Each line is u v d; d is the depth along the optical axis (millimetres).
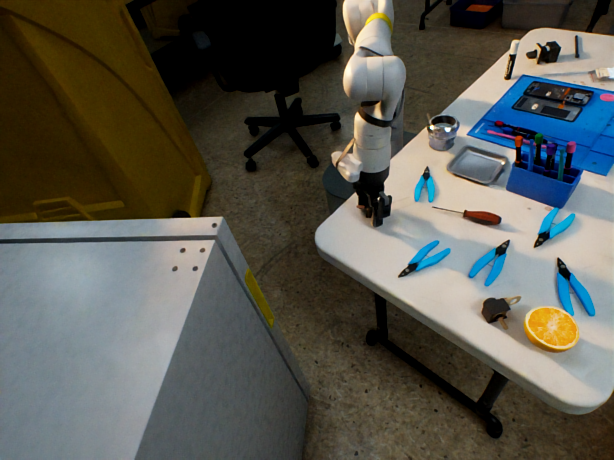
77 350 495
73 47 1159
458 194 874
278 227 1772
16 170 1360
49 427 433
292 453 1011
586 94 1020
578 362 595
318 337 1371
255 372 748
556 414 1085
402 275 751
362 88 620
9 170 1360
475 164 927
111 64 1314
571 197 811
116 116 1337
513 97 1077
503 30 2646
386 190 924
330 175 1492
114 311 527
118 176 1359
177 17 3543
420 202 878
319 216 1772
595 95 1018
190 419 505
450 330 671
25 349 511
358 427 1153
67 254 623
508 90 1099
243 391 686
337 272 1544
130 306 528
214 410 573
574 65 1132
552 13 2439
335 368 1286
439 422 1124
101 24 1284
